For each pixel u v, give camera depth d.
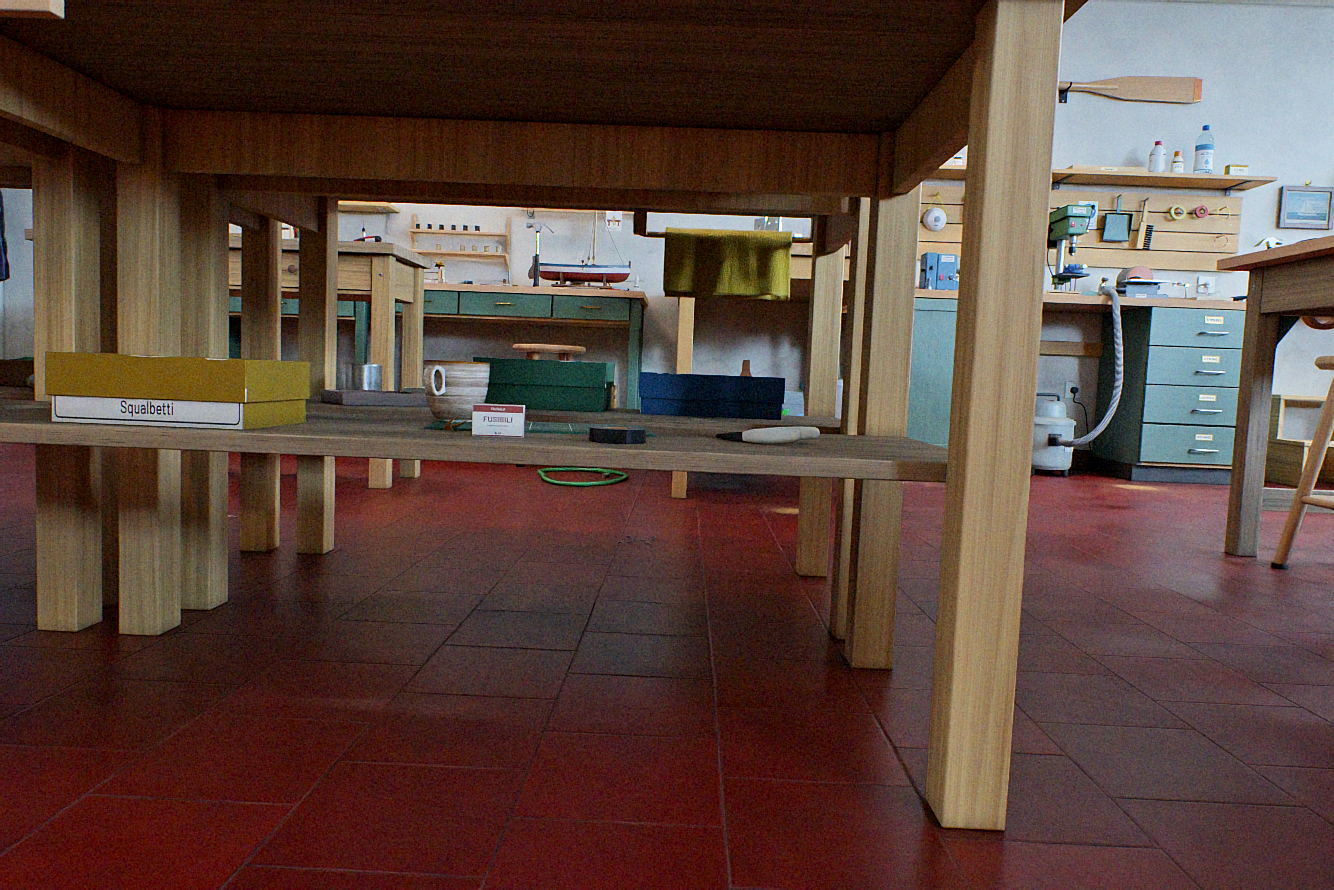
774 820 0.841
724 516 2.661
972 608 0.822
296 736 0.985
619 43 0.953
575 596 1.646
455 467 3.657
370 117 1.267
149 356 0.908
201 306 1.419
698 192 1.409
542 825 0.814
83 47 1.034
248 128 1.272
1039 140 0.790
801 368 4.694
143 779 0.871
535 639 1.374
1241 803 0.916
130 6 0.906
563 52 0.987
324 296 1.873
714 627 1.480
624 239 4.664
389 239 4.691
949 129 0.973
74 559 1.309
